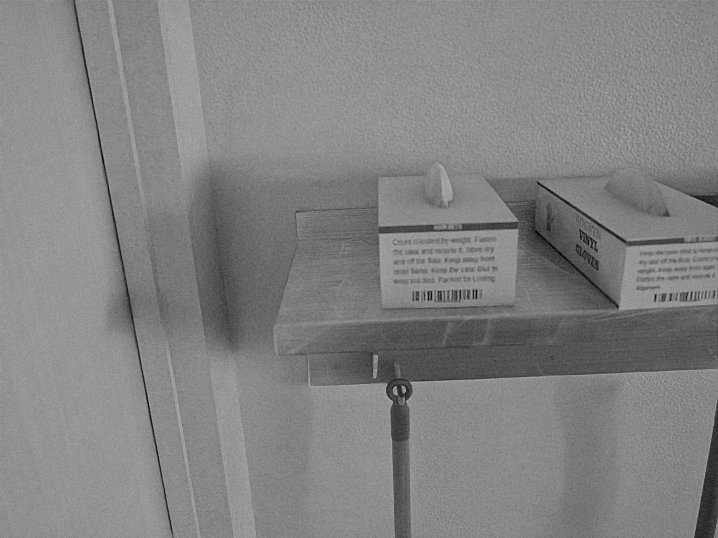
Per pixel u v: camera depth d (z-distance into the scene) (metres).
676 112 0.738
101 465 0.587
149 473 0.712
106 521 0.593
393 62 0.716
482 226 0.533
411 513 0.935
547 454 0.901
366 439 0.889
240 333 0.831
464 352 0.830
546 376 0.857
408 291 0.555
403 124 0.740
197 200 0.693
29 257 0.477
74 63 0.568
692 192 0.771
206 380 0.718
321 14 0.698
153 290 0.667
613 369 0.841
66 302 0.533
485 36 0.707
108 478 0.602
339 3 0.694
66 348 0.529
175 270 0.672
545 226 0.720
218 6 0.694
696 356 0.836
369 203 0.772
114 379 0.626
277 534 0.946
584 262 0.609
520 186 0.767
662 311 0.541
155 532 0.723
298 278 0.647
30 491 0.464
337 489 0.919
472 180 0.684
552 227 0.696
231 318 0.823
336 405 0.870
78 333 0.552
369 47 0.710
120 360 0.643
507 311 0.547
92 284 0.585
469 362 0.835
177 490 0.756
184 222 0.654
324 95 0.728
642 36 0.709
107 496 0.597
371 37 0.706
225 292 0.810
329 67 0.717
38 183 0.495
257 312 0.821
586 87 0.727
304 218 0.765
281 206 0.772
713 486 0.826
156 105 0.613
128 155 0.618
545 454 0.901
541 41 0.710
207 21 0.699
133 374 0.677
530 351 0.831
